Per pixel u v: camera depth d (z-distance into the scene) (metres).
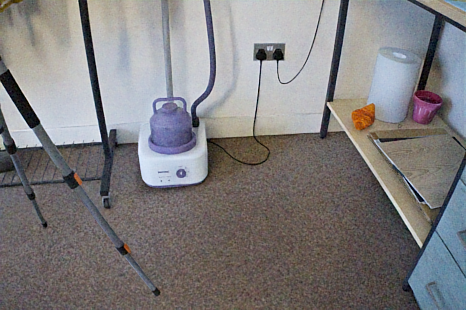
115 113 1.800
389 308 1.144
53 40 1.547
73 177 0.886
